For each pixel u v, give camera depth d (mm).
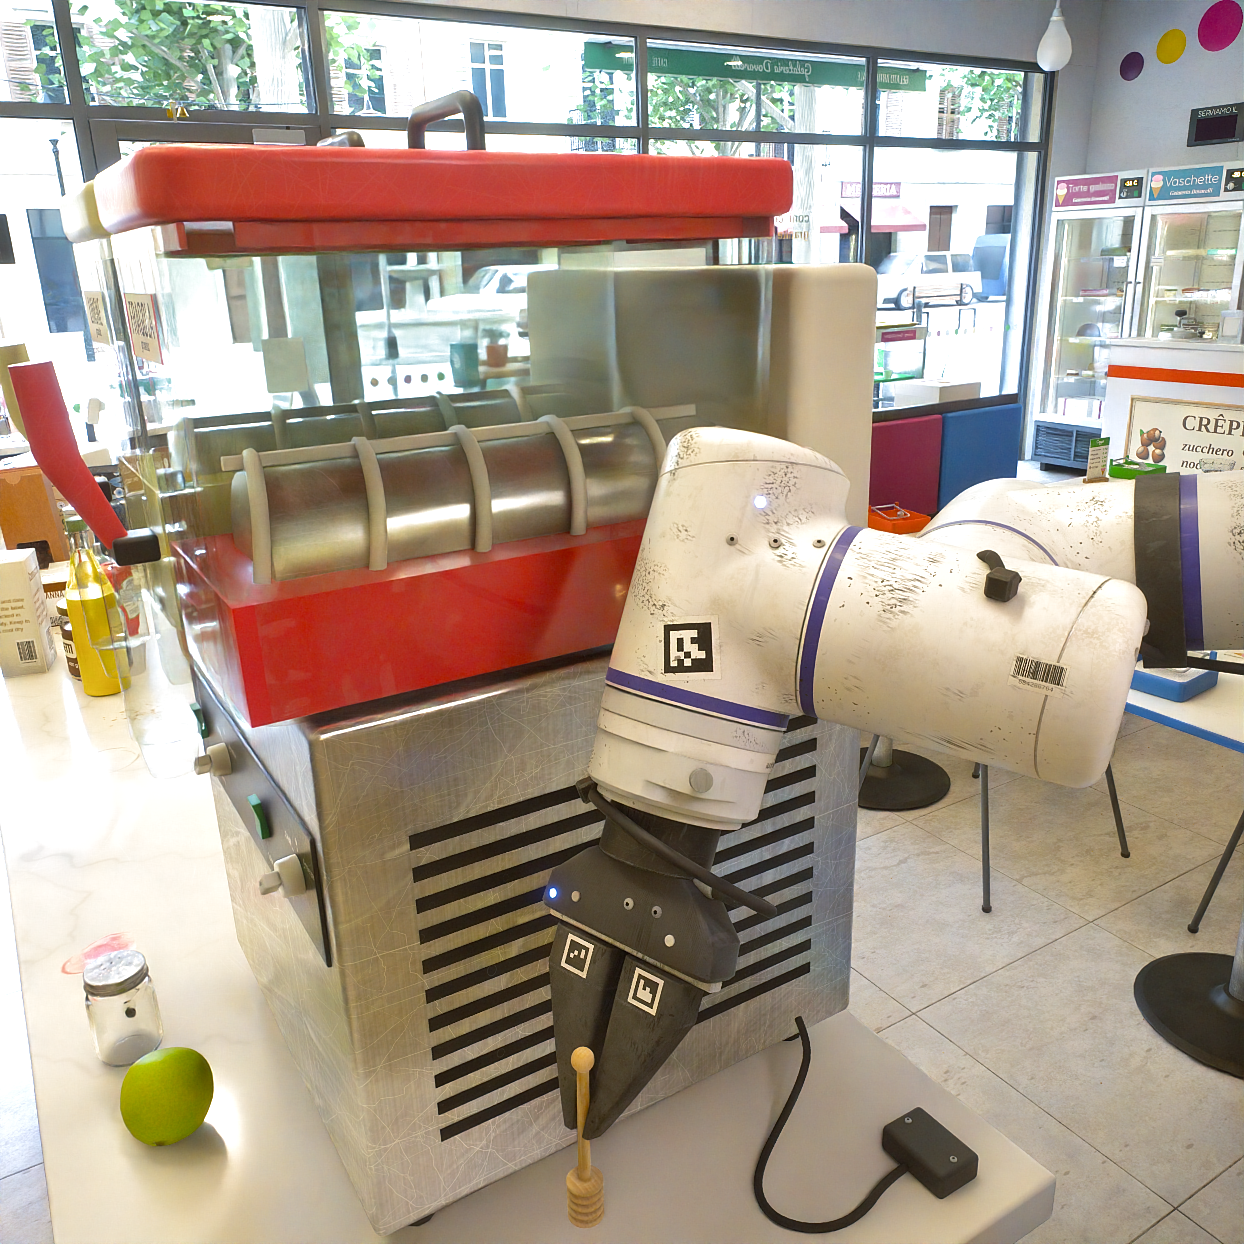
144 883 1194
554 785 687
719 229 660
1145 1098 2067
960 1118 836
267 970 895
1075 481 3911
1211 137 6974
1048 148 7606
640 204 616
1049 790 3248
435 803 644
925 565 500
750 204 655
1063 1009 2315
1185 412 5076
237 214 508
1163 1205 1836
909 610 489
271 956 862
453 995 688
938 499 4387
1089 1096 2076
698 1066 829
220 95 20061
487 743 653
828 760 818
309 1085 823
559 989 581
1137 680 2056
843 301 711
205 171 495
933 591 490
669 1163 803
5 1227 1866
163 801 1379
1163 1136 1978
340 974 646
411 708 623
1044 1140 1978
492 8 5294
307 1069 816
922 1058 2188
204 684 873
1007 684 470
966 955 2502
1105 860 2870
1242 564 544
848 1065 894
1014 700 470
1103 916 2631
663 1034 540
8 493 2273
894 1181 770
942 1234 738
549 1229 751
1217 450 4980
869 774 3299
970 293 30635
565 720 679
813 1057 904
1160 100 7256
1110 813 3106
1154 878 2781
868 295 721
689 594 530
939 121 33539
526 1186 787
